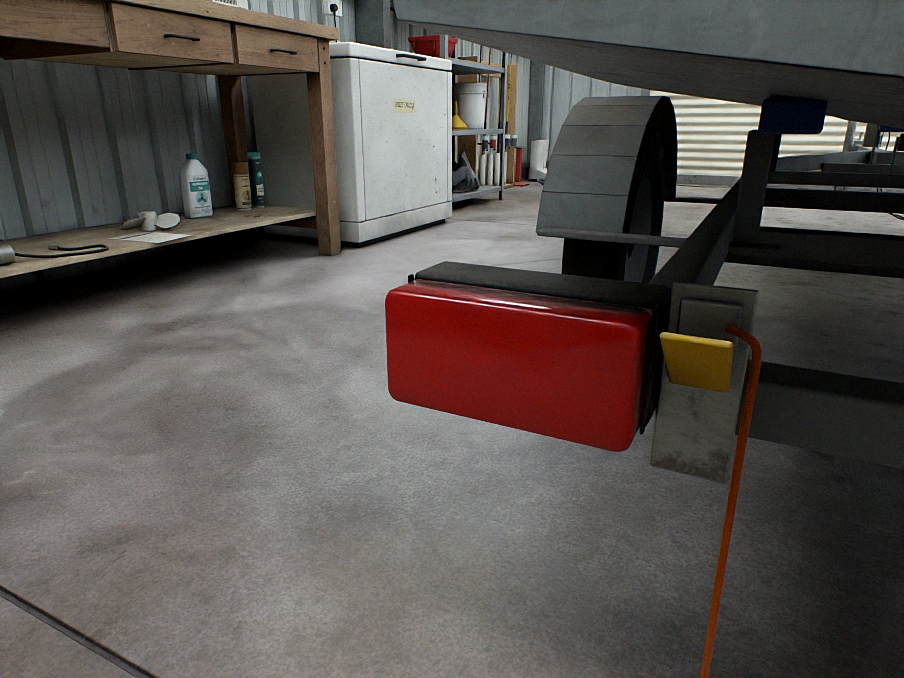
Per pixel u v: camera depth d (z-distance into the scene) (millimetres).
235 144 2727
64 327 1741
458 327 447
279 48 2192
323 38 2394
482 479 997
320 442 1113
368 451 1083
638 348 391
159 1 1745
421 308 458
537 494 957
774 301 1979
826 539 853
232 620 716
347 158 2687
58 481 994
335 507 925
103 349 1572
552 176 1220
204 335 1673
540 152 5841
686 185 5514
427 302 454
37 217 2185
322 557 819
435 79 3160
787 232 1107
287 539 855
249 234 2874
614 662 659
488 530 873
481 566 802
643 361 409
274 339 1642
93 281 2245
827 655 667
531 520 894
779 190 1785
